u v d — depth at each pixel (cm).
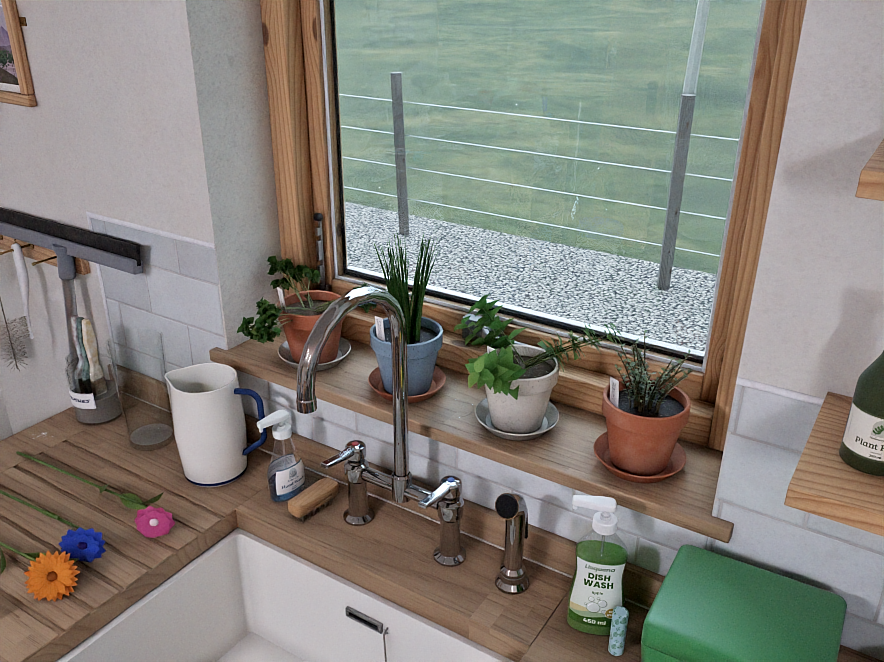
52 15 142.6
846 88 80.5
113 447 152.9
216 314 148.2
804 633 90.7
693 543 109.9
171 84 132.6
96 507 136.9
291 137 144.0
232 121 138.0
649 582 114.1
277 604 138.3
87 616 114.6
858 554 97.7
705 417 119.8
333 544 128.2
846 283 87.2
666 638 90.9
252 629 145.4
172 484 142.4
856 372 90.0
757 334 94.5
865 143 81.4
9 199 172.2
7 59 153.3
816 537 99.9
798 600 95.4
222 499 138.6
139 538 129.2
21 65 150.0
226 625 139.7
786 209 87.8
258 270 152.1
